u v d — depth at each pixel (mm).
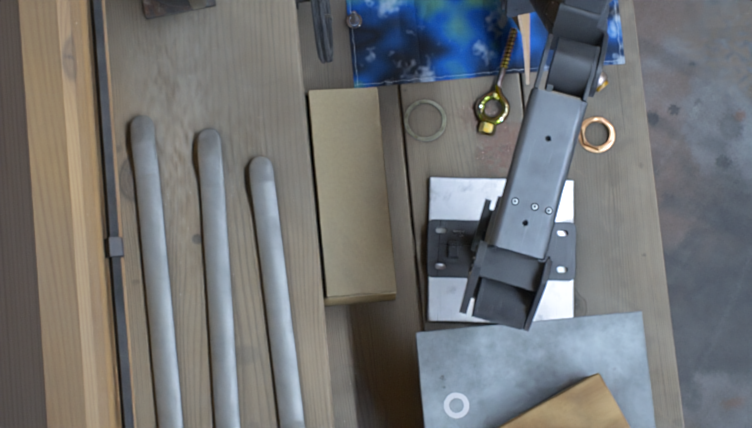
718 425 3044
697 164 3110
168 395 1749
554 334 2037
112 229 899
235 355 1762
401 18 2267
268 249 1769
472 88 2254
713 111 3124
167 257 1776
